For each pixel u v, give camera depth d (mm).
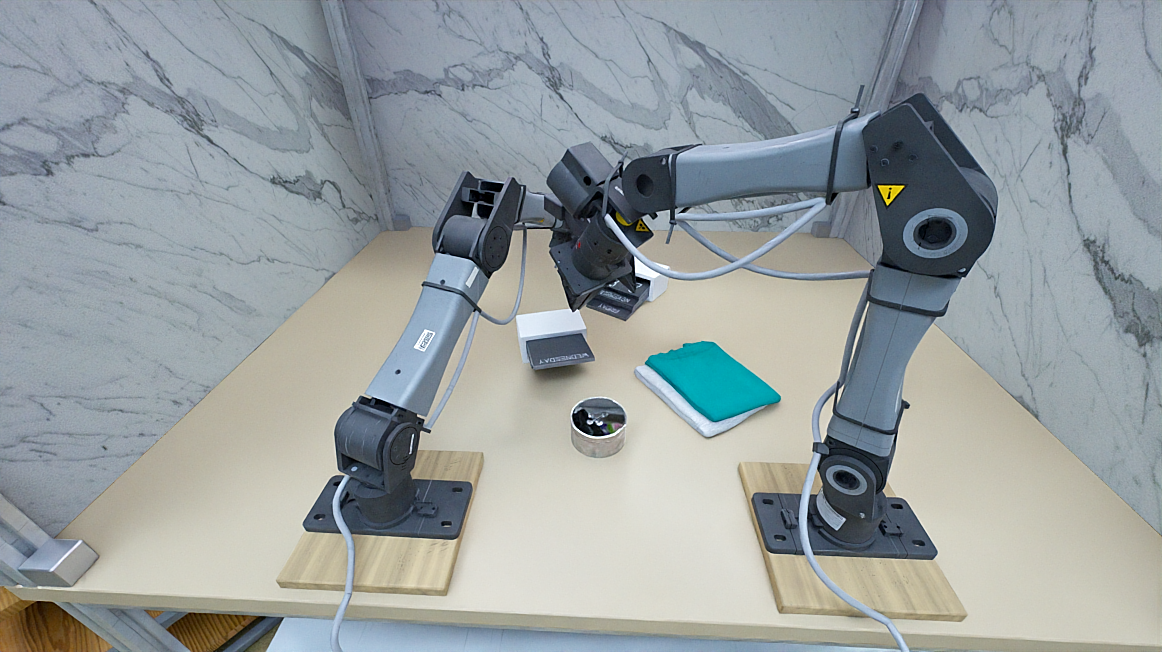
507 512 584
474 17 1083
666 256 1209
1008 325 769
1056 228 692
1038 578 512
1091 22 649
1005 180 781
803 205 382
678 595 499
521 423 712
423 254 1225
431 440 684
